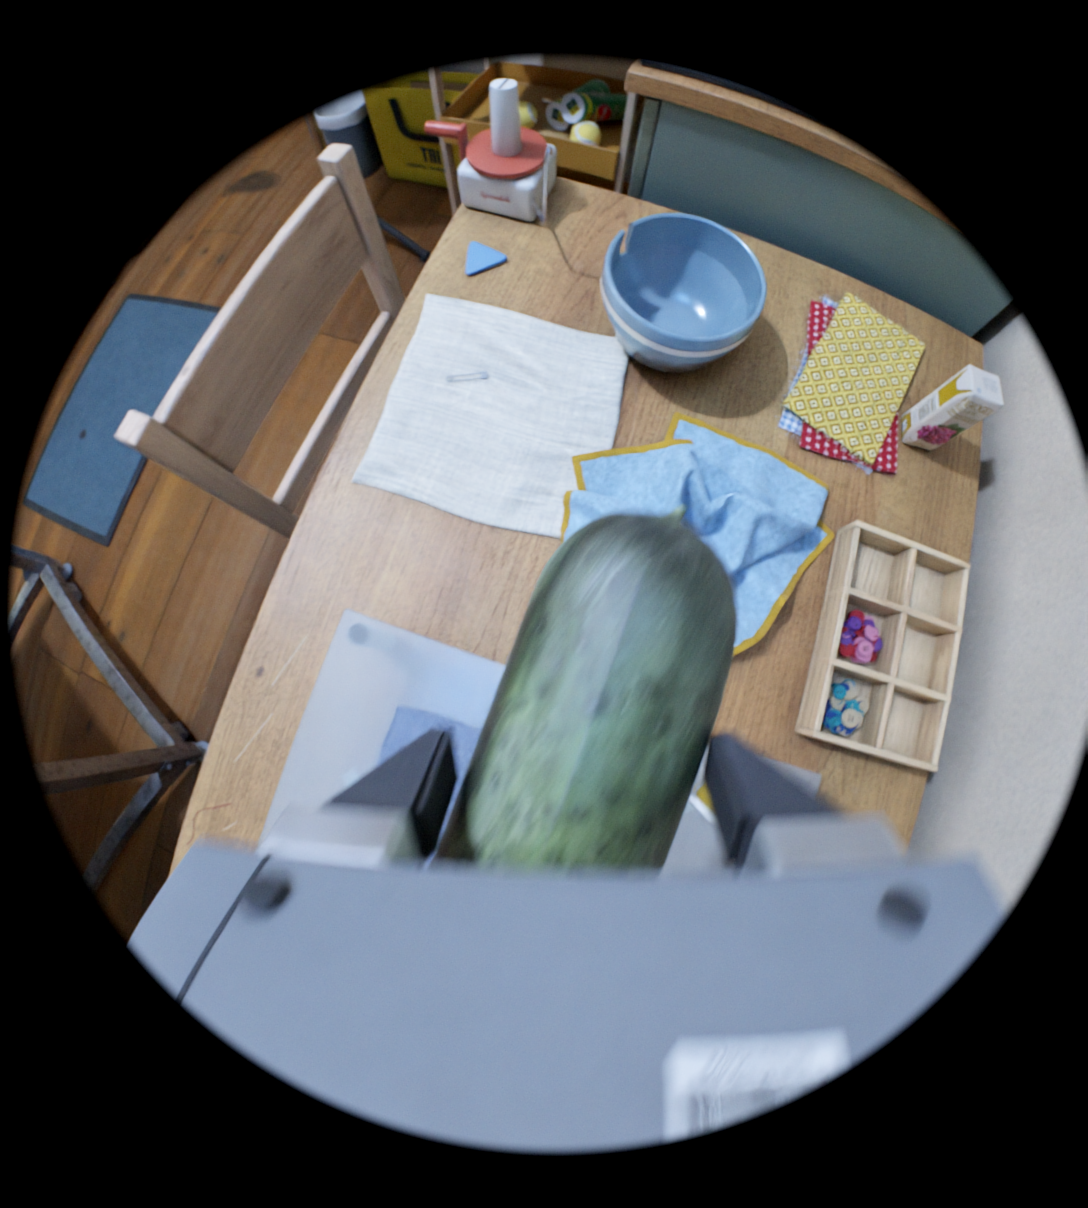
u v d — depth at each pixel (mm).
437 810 99
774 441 460
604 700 94
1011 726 360
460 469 444
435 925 56
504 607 427
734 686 423
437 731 111
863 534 426
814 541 443
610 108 887
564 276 482
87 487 1201
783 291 489
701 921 56
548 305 475
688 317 471
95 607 1158
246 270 1327
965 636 450
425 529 436
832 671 396
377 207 1373
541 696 99
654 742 95
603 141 949
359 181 455
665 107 404
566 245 488
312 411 1258
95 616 1154
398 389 453
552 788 93
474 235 488
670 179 488
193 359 392
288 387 1267
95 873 946
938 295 486
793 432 462
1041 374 403
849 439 455
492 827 96
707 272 445
